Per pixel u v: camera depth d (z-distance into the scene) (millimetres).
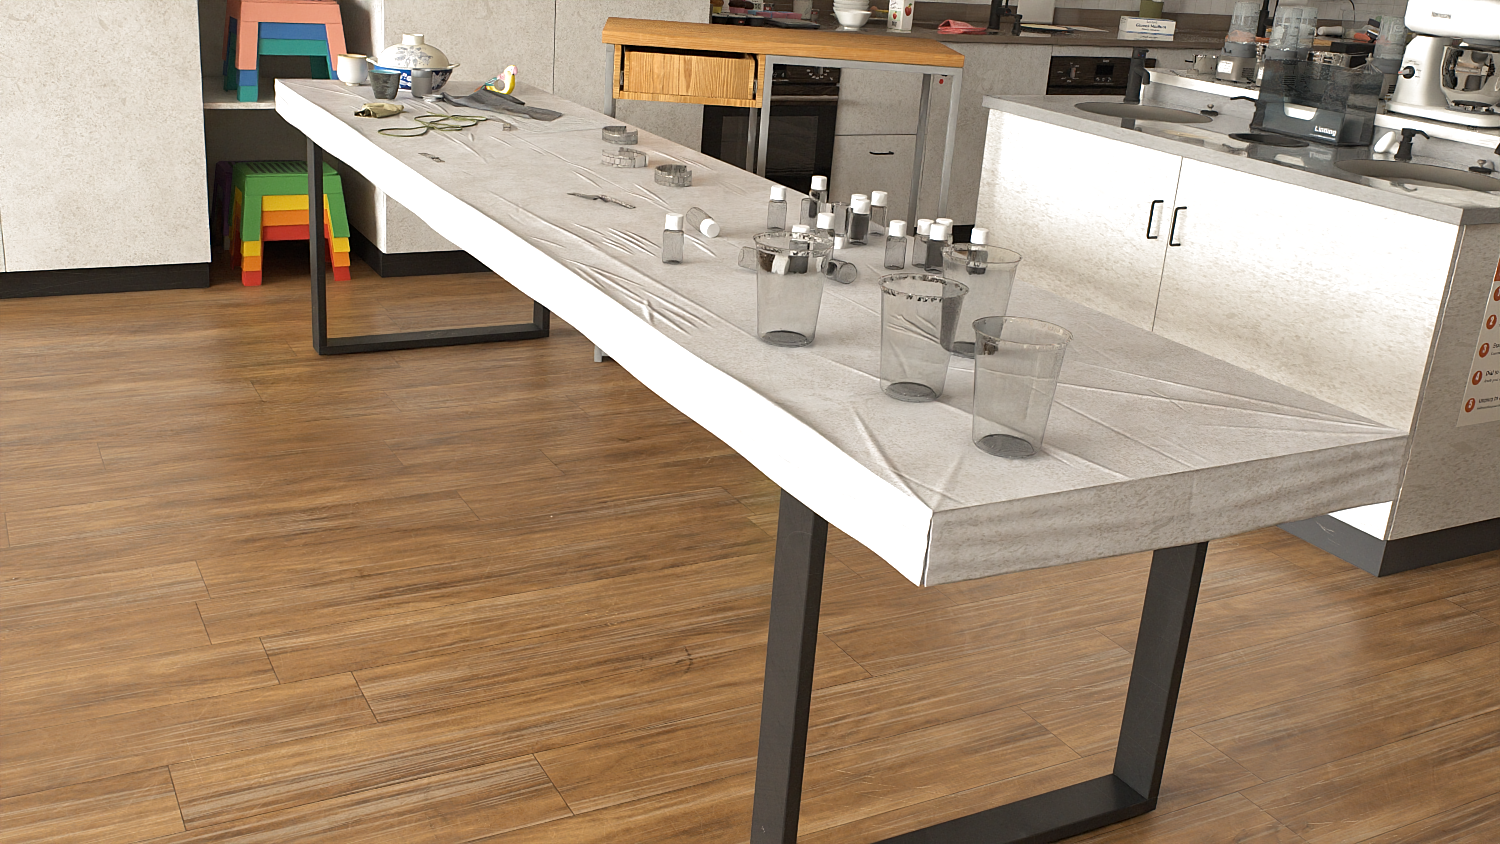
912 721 2558
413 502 3297
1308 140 3832
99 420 3632
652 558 3110
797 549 1837
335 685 2531
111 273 4675
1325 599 3163
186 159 4614
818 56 4105
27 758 2262
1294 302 3387
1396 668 2882
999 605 3019
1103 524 1641
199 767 2273
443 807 2221
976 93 6047
